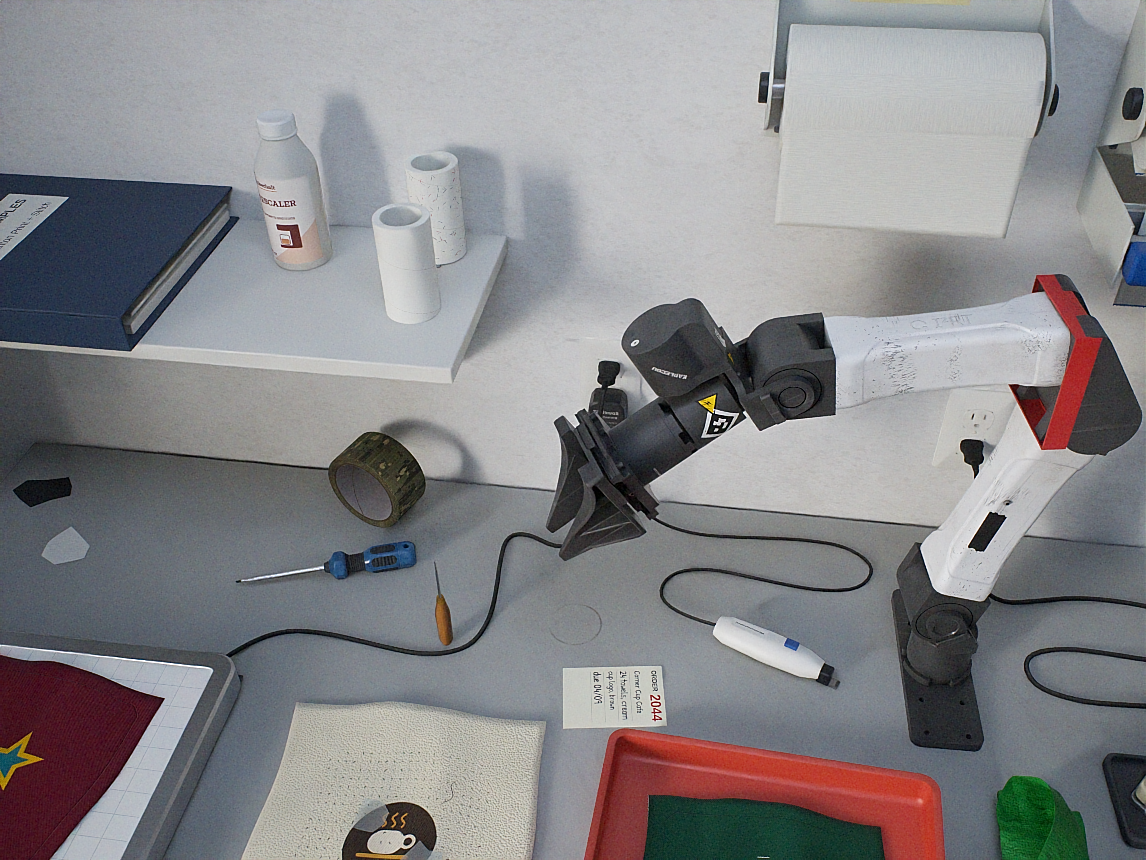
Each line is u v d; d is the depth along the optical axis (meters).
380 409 1.324
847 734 1.074
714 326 0.867
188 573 1.262
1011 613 1.188
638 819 1.005
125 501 1.360
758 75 0.985
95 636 1.192
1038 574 1.232
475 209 1.122
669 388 0.865
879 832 0.986
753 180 1.051
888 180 0.902
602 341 1.199
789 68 0.866
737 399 0.891
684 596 1.218
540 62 1.010
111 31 1.060
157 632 1.195
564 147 1.061
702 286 1.137
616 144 1.051
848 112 0.870
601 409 1.170
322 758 1.060
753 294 1.134
